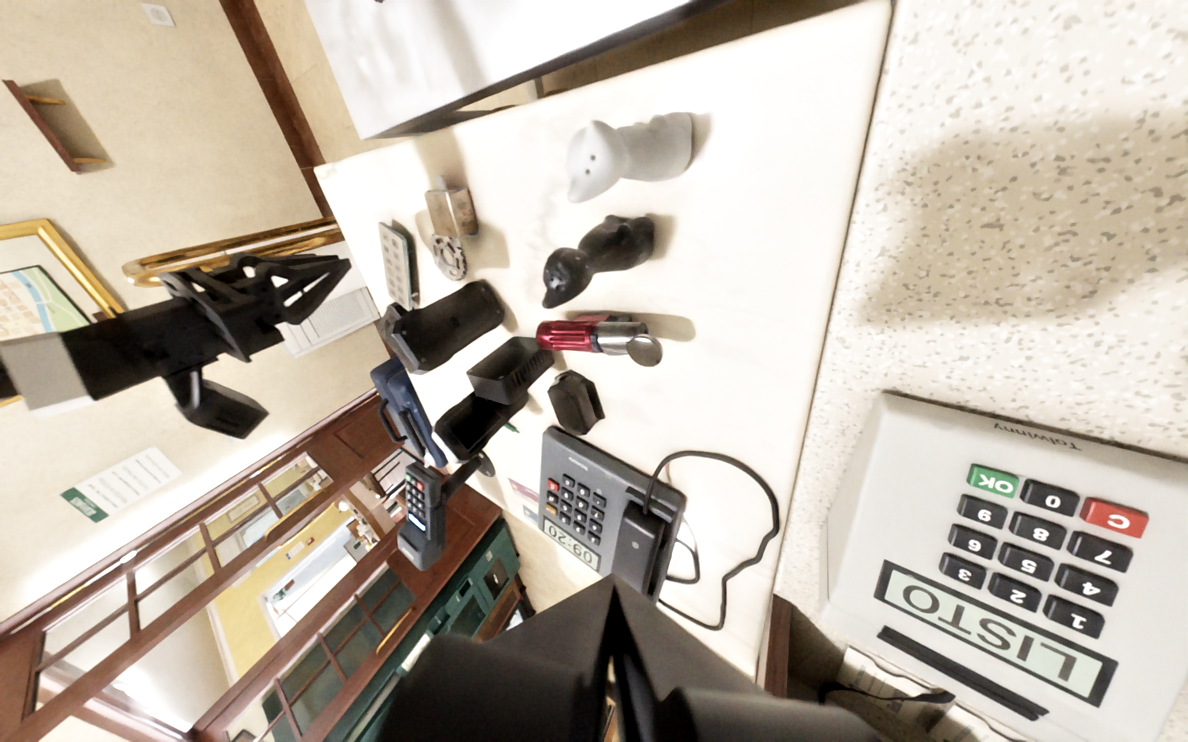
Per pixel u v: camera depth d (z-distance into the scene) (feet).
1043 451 0.563
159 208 5.576
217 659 15.067
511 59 1.231
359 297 7.707
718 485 1.140
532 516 2.264
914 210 0.575
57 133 4.746
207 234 6.063
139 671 10.732
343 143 6.113
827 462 0.876
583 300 1.108
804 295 0.730
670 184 0.785
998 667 0.609
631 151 0.590
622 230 0.771
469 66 1.347
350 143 5.981
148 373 0.731
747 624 1.411
